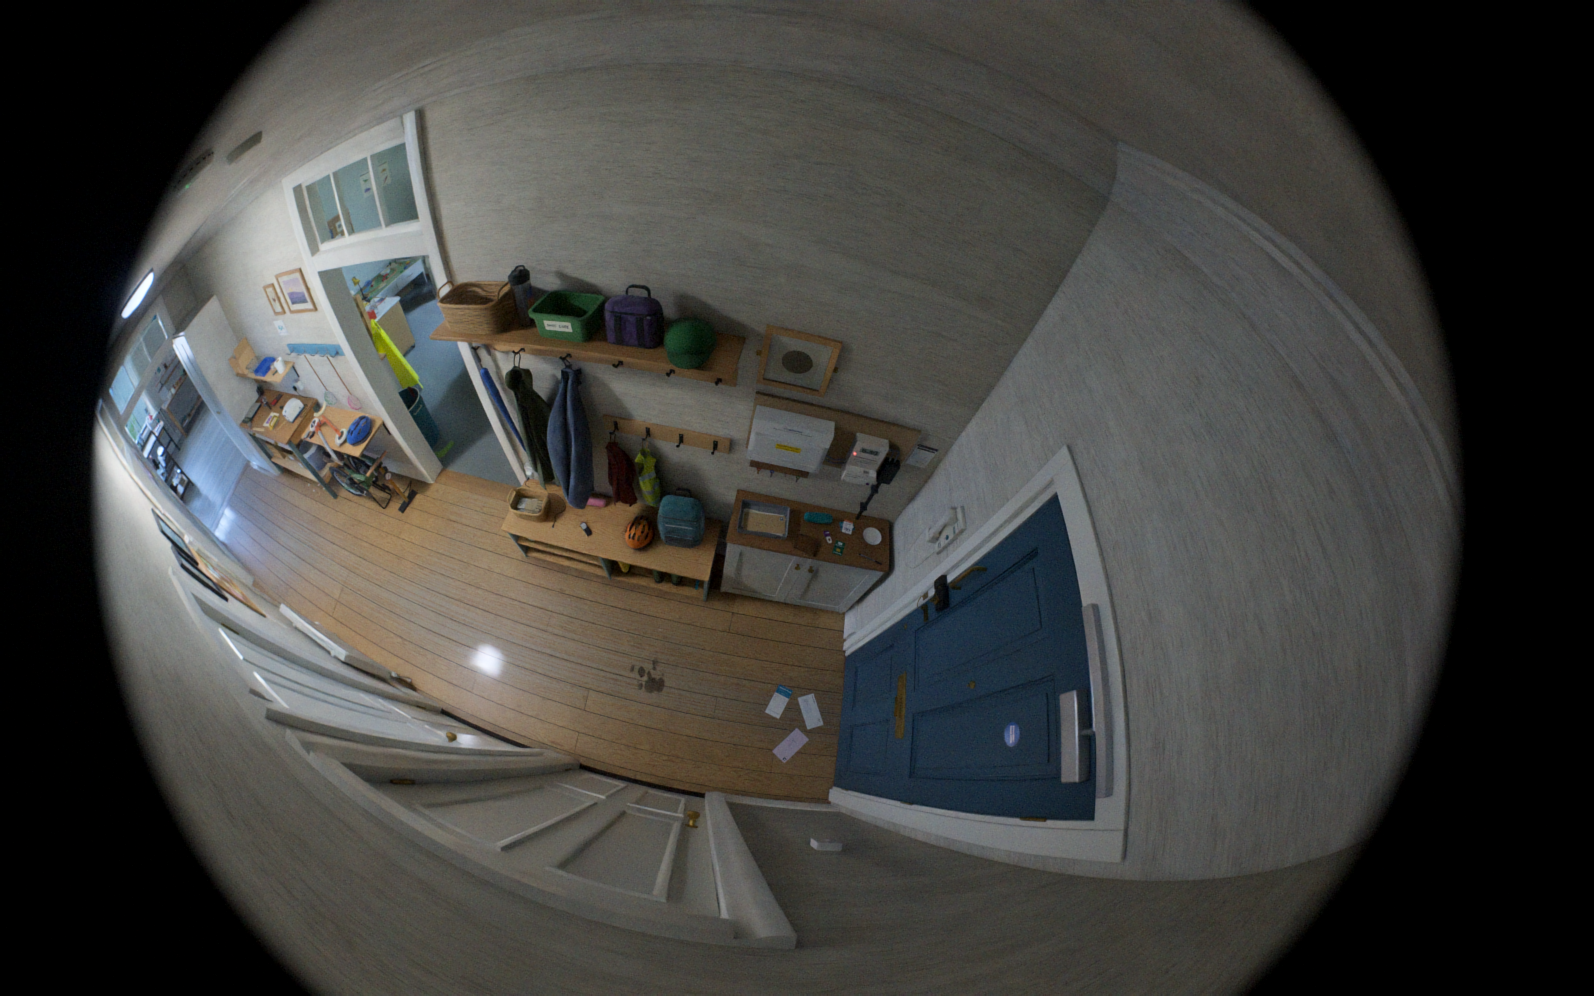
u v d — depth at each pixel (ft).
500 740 6.452
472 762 3.140
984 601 4.411
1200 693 1.473
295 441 6.109
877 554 7.422
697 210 3.643
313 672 3.022
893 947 1.174
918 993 0.722
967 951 1.013
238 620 1.803
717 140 2.995
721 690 8.141
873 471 6.355
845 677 8.618
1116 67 0.596
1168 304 2.117
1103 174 2.361
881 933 1.356
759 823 4.620
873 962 1.033
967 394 5.182
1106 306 2.892
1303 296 0.741
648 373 5.620
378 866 0.648
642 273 4.313
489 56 1.729
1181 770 1.363
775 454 6.122
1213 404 1.750
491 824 2.017
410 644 6.948
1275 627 1.066
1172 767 1.443
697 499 7.565
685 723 7.624
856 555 7.338
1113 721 2.067
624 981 0.695
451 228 3.608
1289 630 0.959
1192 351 1.920
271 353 5.083
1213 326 1.687
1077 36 0.539
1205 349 1.791
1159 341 2.259
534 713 7.025
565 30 1.648
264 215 2.073
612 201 3.550
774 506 7.506
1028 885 1.754
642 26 1.794
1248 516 1.418
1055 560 3.338
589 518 8.115
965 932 1.232
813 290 4.324
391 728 3.137
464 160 2.864
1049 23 0.556
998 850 2.607
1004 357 4.588
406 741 2.541
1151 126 0.966
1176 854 1.034
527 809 2.791
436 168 2.849
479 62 1.769
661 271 4.283
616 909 1.200
